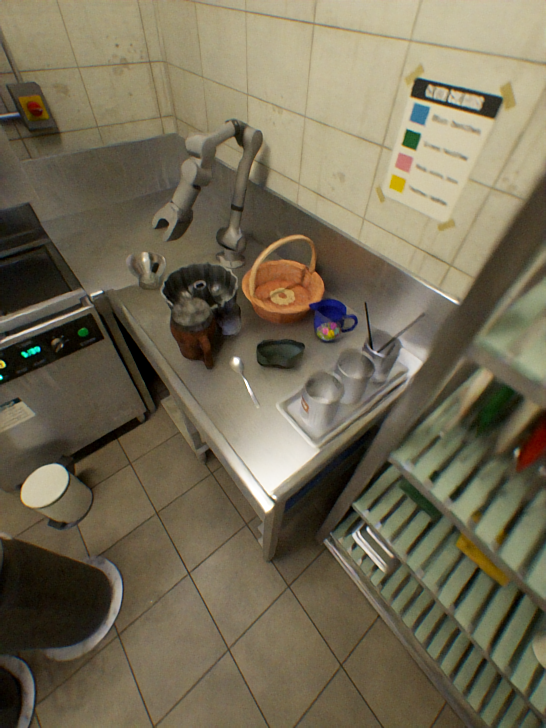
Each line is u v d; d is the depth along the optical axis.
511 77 0.609
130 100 1.469
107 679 1.181
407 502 0.964
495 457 0.688
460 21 0.628
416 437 0.710
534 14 0.550
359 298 1.150
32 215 1.498
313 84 0.929
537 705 0.705
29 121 1.258
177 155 1.705
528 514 0.617
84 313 1.165
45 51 1.220
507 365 0.406
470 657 1.037
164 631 1.269
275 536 1.067
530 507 0.626
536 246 0.319
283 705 1.158
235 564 1.416
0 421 1.216
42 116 1.271
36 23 1.164
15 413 1.235
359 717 1.147
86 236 1.454
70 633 1.086
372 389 0.975
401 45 0.721
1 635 0.796
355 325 1.065
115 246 1.412
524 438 0.622
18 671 1.169
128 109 1.484
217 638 1.261
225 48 1.129
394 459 0.685
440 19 0.650
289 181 1.184
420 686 1.203
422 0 0.658
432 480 0.987
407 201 0.869
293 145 1.090
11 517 1.501
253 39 1.020
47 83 1.274
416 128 0.770
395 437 0.642
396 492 0.982
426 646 1.059
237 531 1.499
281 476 0.801
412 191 0.846
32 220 1.509
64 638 1.079
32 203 1.451
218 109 1.309
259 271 1.209
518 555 0.573
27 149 1.352
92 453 1.706
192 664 1.214
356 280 1.121
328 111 0.931
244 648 1.247
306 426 0.887
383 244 0.995
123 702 1.147
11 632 0.822
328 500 1.603
